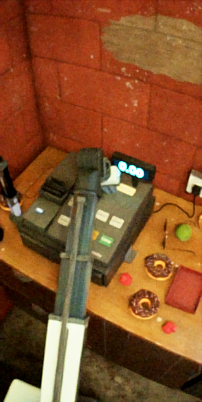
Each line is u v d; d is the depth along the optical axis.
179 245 1.258
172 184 1.387
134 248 1.255
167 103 1.115
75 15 1.029
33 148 1.589
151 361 1.310
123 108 1.237
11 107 1.317
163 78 1.049
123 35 1.002
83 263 0.827
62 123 1.481
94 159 0.886
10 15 1.059
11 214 1.317
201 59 0.922
